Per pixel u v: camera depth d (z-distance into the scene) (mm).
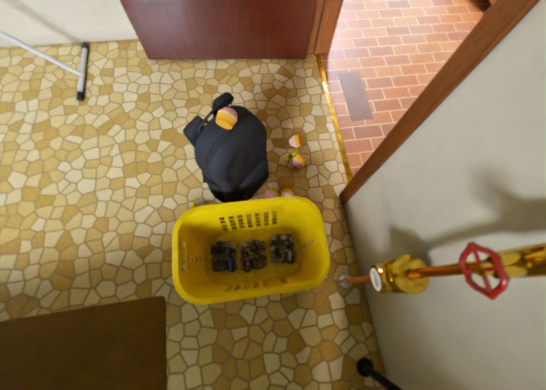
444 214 608
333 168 1320
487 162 482
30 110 1325
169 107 1380
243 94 1436
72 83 1393
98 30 1441
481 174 498
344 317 1095
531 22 384
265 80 1476
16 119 1304
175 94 1409
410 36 1659
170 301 1075
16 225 1137
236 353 1028
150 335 1026
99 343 1007
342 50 1585
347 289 1132
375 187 923
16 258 1094
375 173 910
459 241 573
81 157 1259
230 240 1167
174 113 1370
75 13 1343
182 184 1244
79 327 1020
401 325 867
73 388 956
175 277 873
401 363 900
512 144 433
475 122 497
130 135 1313
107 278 1089
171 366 1001
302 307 1098
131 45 1501
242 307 1084
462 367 613
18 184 1197
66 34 1434
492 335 520
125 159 1269
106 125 1323
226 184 977
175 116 1364
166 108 1377
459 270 465
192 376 995
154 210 1195
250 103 1419
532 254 331
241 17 1272
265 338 1052
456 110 536
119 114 1349
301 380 1012
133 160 1270
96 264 1105
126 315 1043
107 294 1070
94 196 1200
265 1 1209
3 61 1413
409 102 1486
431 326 709
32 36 1416
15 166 1224
